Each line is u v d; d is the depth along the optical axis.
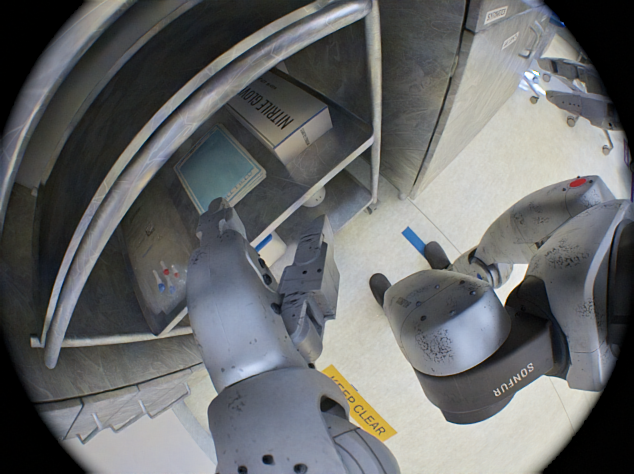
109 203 0.097
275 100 0.383
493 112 0.635
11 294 0.148
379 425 0.675
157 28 0.255
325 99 0.419
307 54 0.497
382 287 0.771
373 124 0.367
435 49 0.227
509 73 0.387
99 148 0.185
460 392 0.114
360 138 0.395
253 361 0.069
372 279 0.798
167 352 0.483
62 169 0.234
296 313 0.098
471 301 0.134
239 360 0.070
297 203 0.377
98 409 0.236
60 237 0.177
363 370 0.748
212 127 0.467
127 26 0.253
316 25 0.095
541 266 0.110
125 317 0.435
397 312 0.197
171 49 0.203
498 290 0.690
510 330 0.117
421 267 0.786
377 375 0.732
